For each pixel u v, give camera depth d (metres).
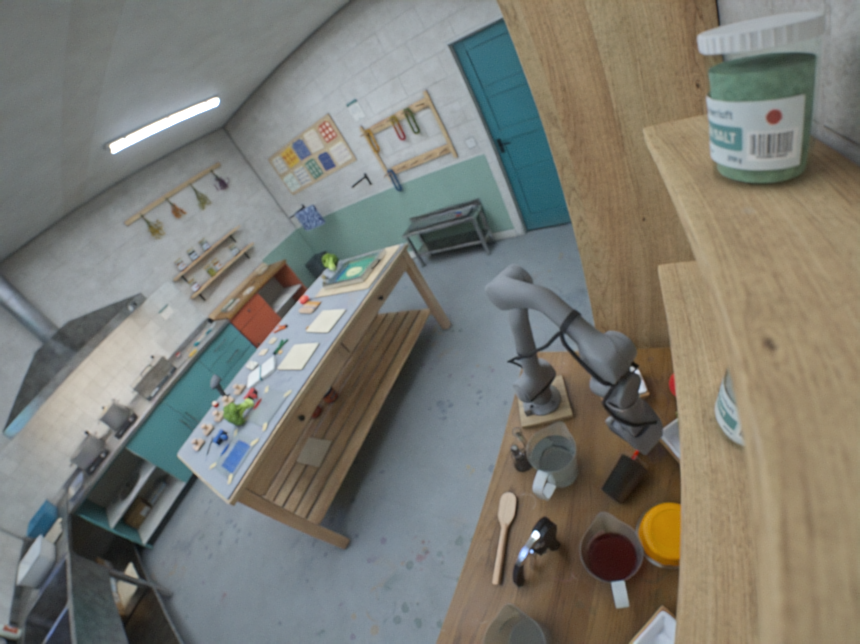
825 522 0.076
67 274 2.360
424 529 1.621
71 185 1.956
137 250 2.948
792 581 0.071
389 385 2.282
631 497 0.616
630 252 0.739
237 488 1.253
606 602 0.489
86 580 1.277
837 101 0.180
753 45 0.153
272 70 2.947
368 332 2.954
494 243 3.636
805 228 0.168
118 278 2.778
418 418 2.258
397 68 2.628
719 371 0.380
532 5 0.455
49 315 2.213
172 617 1.690
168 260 3.238
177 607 1.748
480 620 0.560
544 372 0.813
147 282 3.035
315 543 1.811
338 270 2.521
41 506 1.866
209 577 1.876
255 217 4.214
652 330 0.877
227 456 1.433
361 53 2.610
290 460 2.142
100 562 2.001
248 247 3.946
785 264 0.161
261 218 4.293
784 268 0.160
